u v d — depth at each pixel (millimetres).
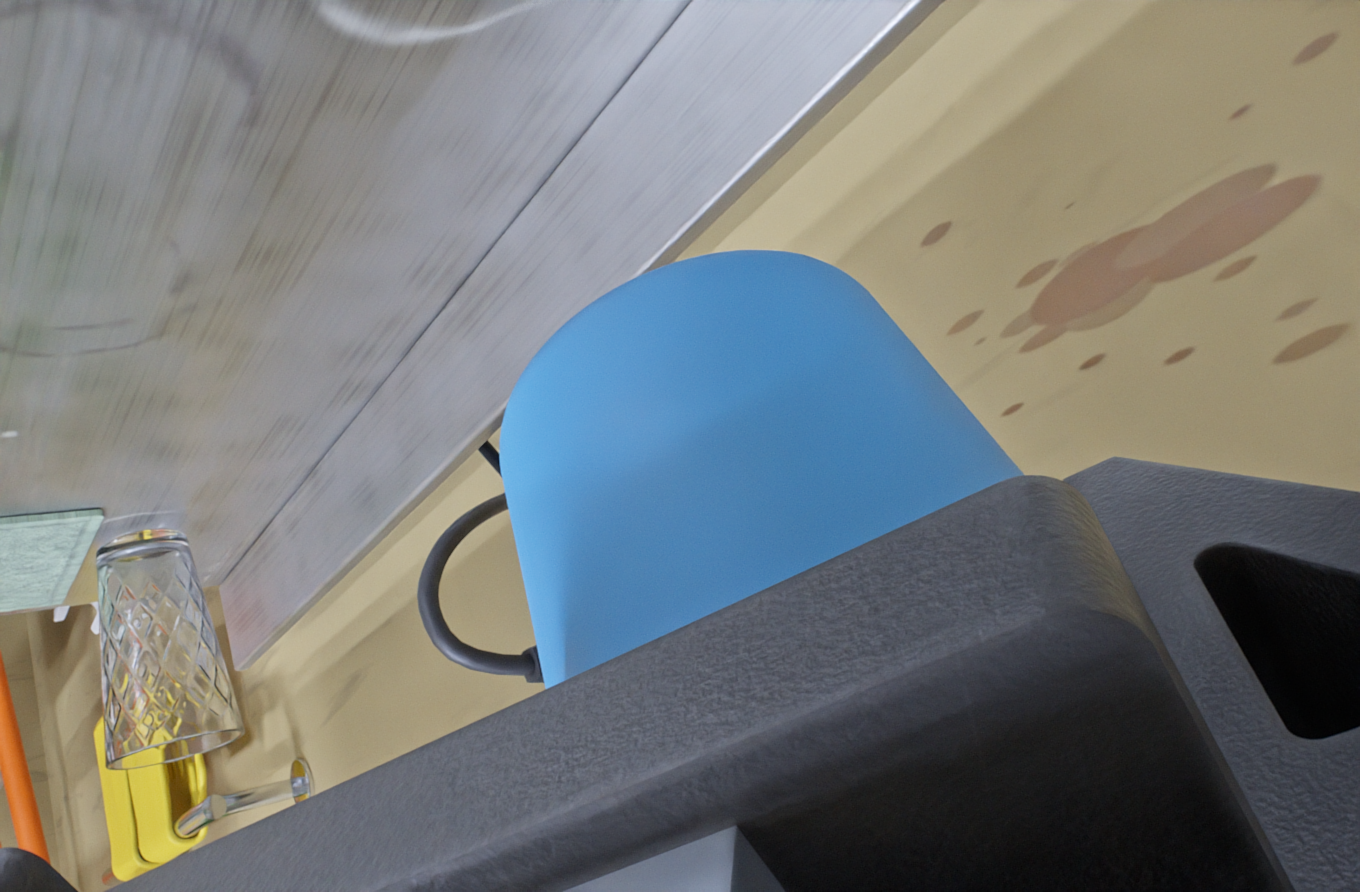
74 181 380
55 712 1804
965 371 377
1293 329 294
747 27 369
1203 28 308
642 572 96
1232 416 308
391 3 349
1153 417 326
